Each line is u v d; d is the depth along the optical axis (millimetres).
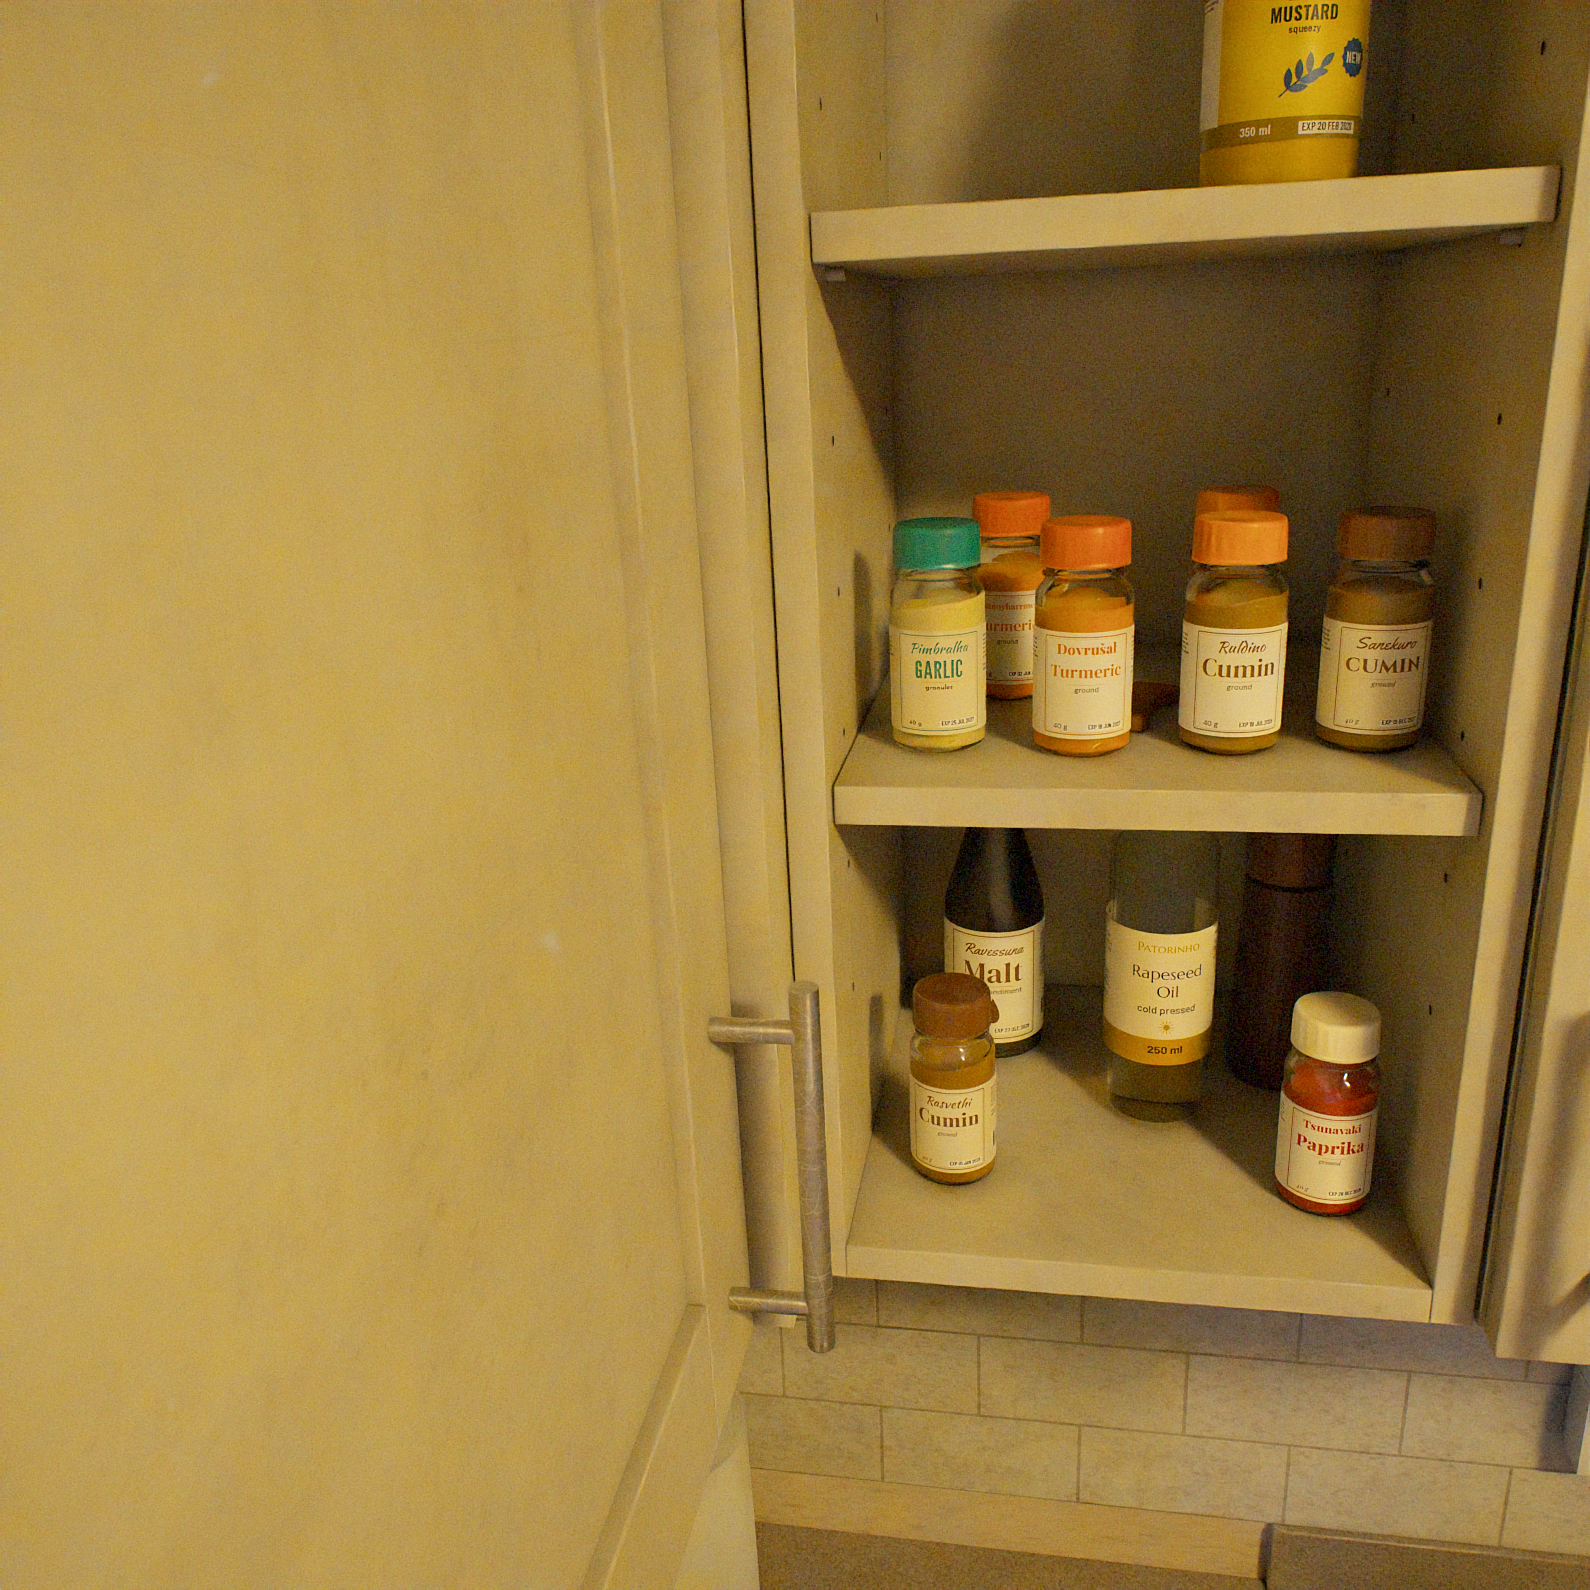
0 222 181
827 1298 563
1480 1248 591
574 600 399
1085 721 596
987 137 736
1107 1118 741
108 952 204
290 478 250
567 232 389
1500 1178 578
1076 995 876
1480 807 541
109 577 203
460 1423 330
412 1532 305
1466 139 578
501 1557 356
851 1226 663
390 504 288
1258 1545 1039
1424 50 647
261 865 243
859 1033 686
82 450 197
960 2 717
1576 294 466
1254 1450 1001
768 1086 583
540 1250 380
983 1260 638
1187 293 744
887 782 587
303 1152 258
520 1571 369
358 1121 279
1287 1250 631
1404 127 683
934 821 583
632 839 458
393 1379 295
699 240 474
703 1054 525
